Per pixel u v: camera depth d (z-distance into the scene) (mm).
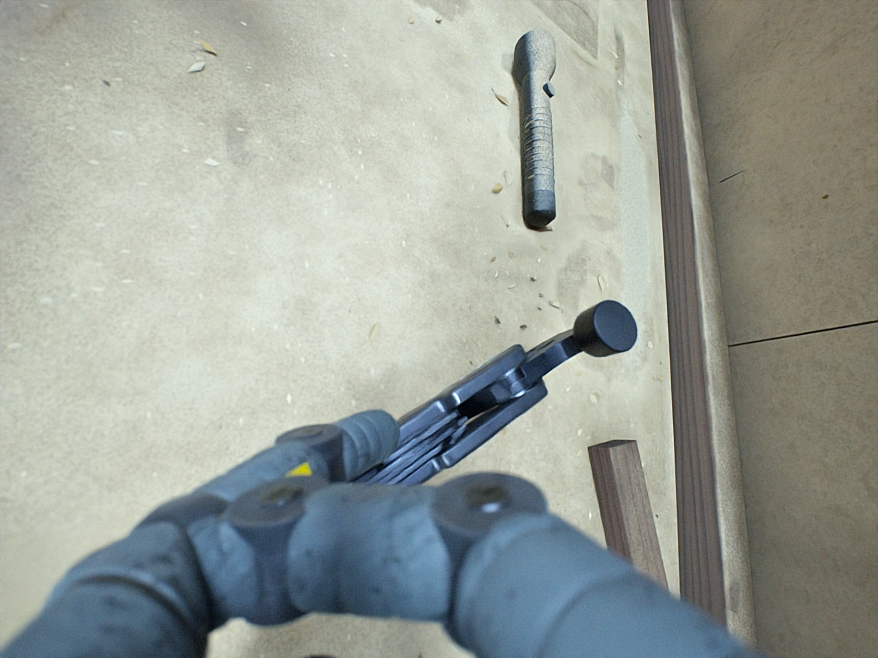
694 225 347
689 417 296
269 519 53
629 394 284
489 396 166
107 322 140
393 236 213
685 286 335
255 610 52
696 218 350
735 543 257
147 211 155
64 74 152
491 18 315
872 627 205
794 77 343
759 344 301
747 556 260
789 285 296
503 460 213
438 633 173
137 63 167
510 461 216
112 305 142
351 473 92
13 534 115
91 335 137
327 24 226
